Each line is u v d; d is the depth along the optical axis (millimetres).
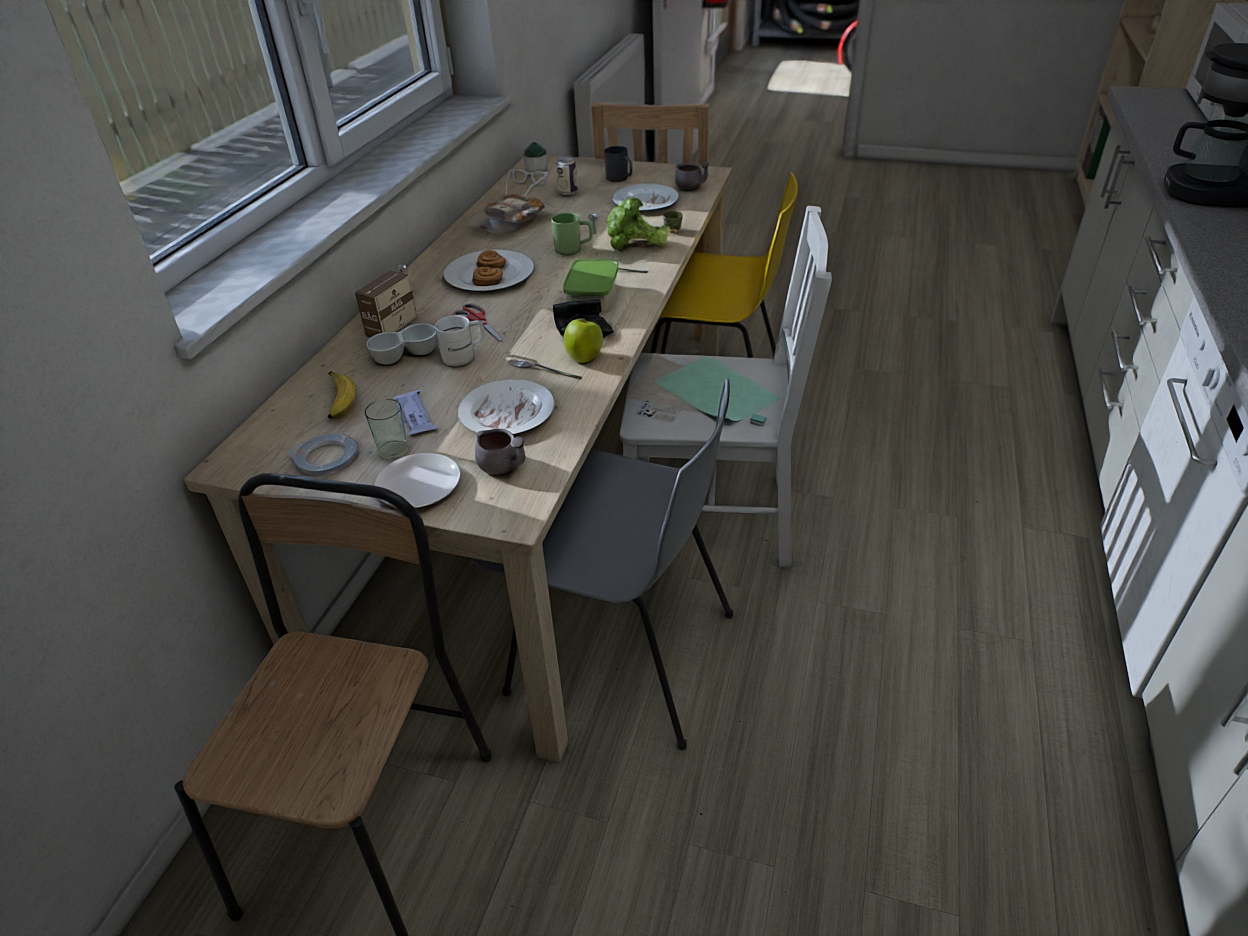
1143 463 2133
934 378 3221
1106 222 2878
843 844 1856
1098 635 2264
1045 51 4439
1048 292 3693
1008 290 3720
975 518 2626
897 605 2371
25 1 1300
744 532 2619
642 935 1728
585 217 2677
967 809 1907
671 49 4288
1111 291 2691
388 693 1659
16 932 1538
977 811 1902
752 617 2358
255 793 1505
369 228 2271
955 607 2357
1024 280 3784
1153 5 4086
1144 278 2388
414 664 1710
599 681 2213
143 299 1596
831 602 2388
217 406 1825
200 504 1821
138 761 1761
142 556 1688
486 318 2205
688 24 4541
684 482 1626
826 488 2761
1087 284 3000
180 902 1816
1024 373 3223
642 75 4110
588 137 3559
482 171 2855
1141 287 2401
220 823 1951
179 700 1850
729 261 3006
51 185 1386
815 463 2861
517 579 1656
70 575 1533
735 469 2853
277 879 1846
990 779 1960
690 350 3442
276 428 1865
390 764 2050
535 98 3182
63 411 1469
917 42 4580
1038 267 3873
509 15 2872
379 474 1696
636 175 2934
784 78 6315
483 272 2320
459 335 1979
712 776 1993
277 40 2097
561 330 2105
